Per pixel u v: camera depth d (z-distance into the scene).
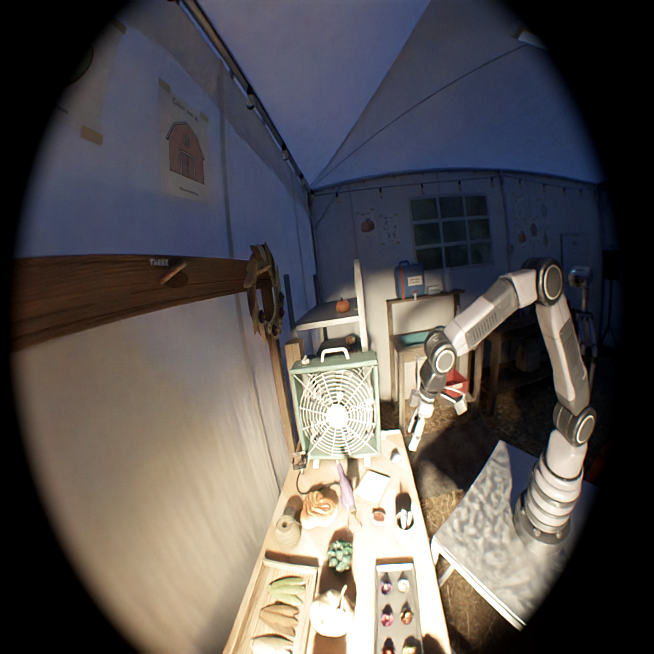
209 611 0.313
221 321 0.627
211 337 0.571
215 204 0.616
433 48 0.912
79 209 0.189
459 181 1.866
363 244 2.340
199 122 0.495
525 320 1.573
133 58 0.228
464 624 0.467
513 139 1.302
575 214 1.518
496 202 1.890
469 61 0.884
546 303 0.246
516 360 1.847
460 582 0.655
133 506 0.237
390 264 2.309
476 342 0.322
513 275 0.279
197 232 0.528
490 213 1.935
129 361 0.295
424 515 1.127
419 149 1.735
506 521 0.386
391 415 2.317
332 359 0.878
